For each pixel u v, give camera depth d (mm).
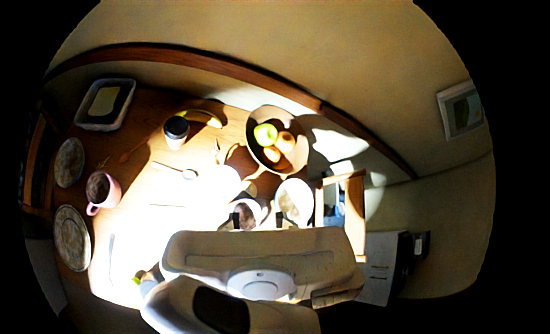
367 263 1143
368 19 171
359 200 582
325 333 1434
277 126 610
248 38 305
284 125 611
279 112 576
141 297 277
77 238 264
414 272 904
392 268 914
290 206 590
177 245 162
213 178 478
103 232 322
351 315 1675
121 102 389
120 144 384
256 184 554
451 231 633
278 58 363
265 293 138
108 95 325
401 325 1238
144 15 170
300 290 128
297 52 335
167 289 60
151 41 266
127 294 311
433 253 773
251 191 525
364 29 207
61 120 415
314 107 524
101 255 302
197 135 497
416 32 105
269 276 129
